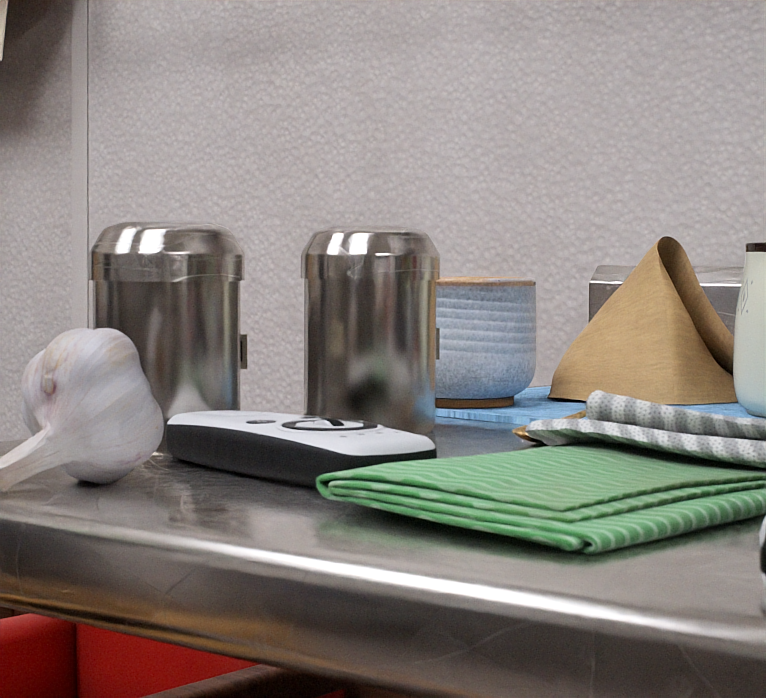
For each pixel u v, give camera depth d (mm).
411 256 804
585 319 1224
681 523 524
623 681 426
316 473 619
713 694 410
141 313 721
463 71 1282
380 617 475
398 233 807
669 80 1172
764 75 1126
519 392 927
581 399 952
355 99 1350
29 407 620
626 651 425
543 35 1236
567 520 508
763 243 864
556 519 510
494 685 451
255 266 1427
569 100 1224
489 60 1267
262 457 643
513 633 447
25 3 1602
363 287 801
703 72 1155
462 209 1289
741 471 598
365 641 479
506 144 1261
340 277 802
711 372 960
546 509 521
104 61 1535
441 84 1296
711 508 540
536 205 1246
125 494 609
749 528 542
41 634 1297
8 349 1638
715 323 961
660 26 1174
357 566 484
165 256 717
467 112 1282
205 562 518
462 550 499
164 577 530
